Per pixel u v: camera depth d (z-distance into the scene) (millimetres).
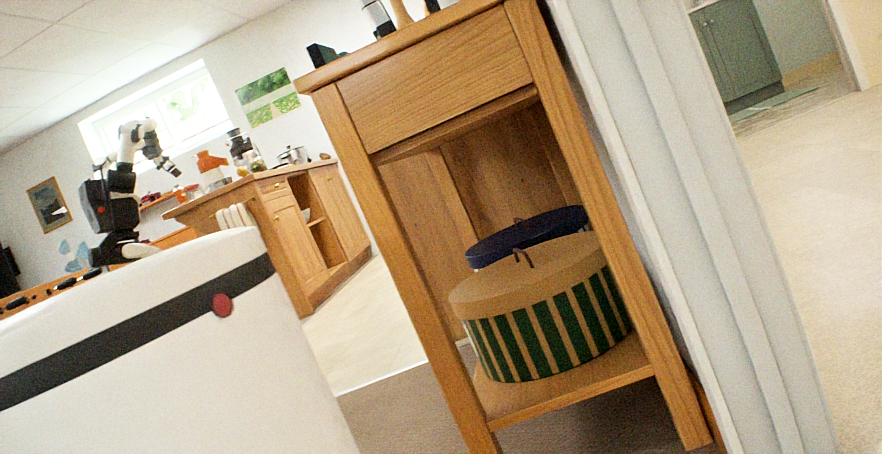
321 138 5820
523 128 2047
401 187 2121
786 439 843
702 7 4839
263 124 5861
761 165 2811
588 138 979
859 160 2204
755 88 4888
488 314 1162
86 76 5243
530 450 1259
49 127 6108
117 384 405
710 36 4872
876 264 1367
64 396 393
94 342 401
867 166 2092
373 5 2236
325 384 557
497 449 1079
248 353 468
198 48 5832
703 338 849
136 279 421
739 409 857
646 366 1033
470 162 2083
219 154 5954
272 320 504
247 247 511
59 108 5709
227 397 445
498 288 1187
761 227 820
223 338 454
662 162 822
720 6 4831
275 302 519
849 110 3127
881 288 1252
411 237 2142
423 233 2135
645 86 801
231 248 489
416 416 1679
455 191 1931
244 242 510
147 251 3810
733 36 4859
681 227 831
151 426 411
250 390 459
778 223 1948
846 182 2033
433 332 1053
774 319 834
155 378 417
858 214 1710
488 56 985
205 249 465
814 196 2046
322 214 5063
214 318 453
